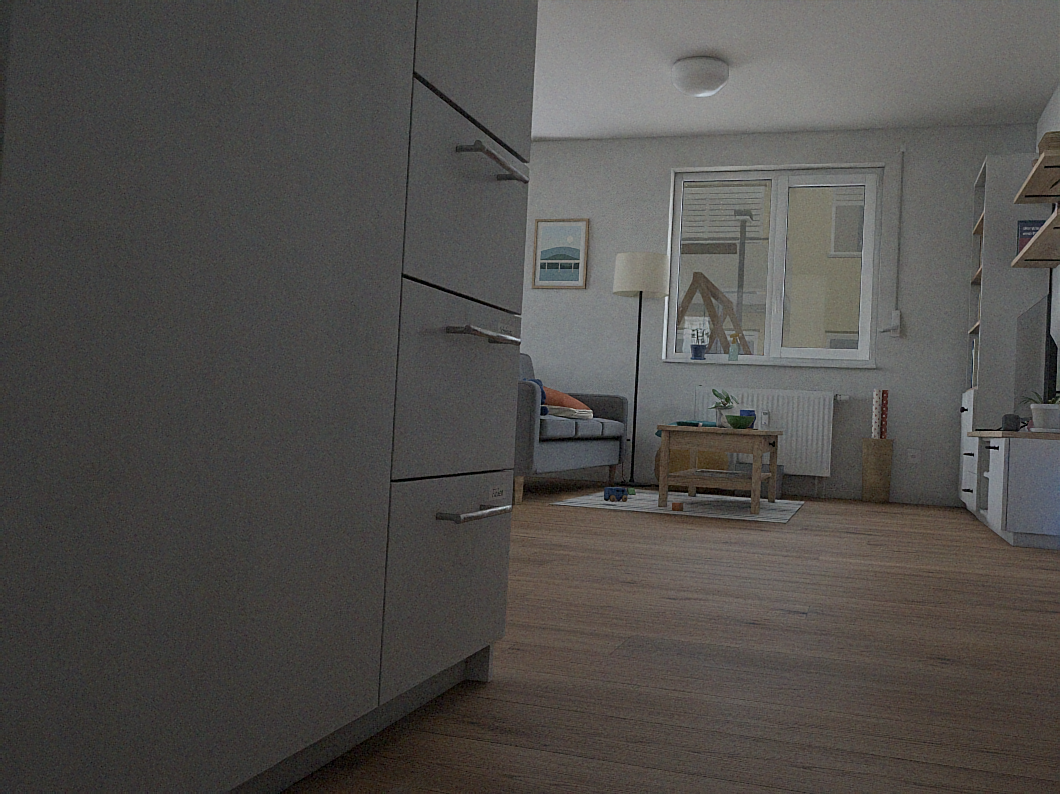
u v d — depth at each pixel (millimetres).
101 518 759
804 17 4895
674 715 1499
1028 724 1548
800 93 6003
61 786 732
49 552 712
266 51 938
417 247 1265
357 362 1129
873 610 2477
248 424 935
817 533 4266
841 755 1354
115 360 767
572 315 7212
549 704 1522
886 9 4754
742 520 4682
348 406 1113
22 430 685
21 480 686
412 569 1290
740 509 5231
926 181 6511
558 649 1886
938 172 6491
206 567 884
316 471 1054
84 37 724
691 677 1729
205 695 890
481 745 1318
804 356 6815
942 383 6433
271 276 961
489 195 1492
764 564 3210
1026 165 5599
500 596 1610
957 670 1884
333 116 1057
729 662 1853
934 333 6459
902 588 2857
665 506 5115
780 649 1985
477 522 1501
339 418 1096
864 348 6697
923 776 1287
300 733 1045
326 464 1073
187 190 838
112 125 754
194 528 866
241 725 944
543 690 1599
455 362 1396
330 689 1101
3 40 663
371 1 1125
